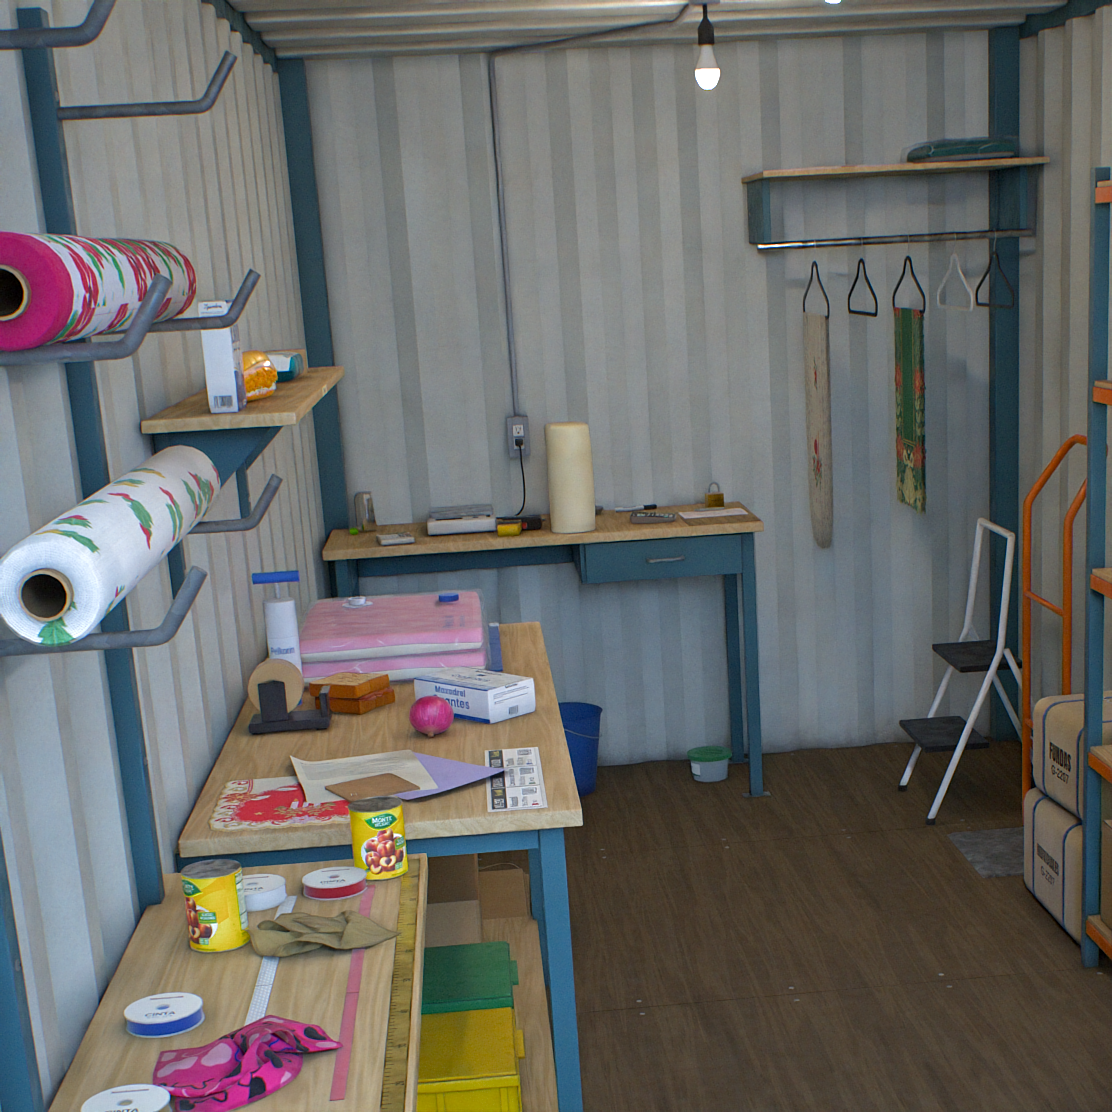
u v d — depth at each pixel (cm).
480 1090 326.2
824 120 610.4
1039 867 495.0
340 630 395.2
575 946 491.5
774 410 635.1
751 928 497.5
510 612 645.9
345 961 235.8
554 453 580.2
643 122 606.7
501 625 445.3
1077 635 597.5
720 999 451.8
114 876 252.0
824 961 472.1
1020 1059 410.4
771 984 459.3
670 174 610.1
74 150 257.0
